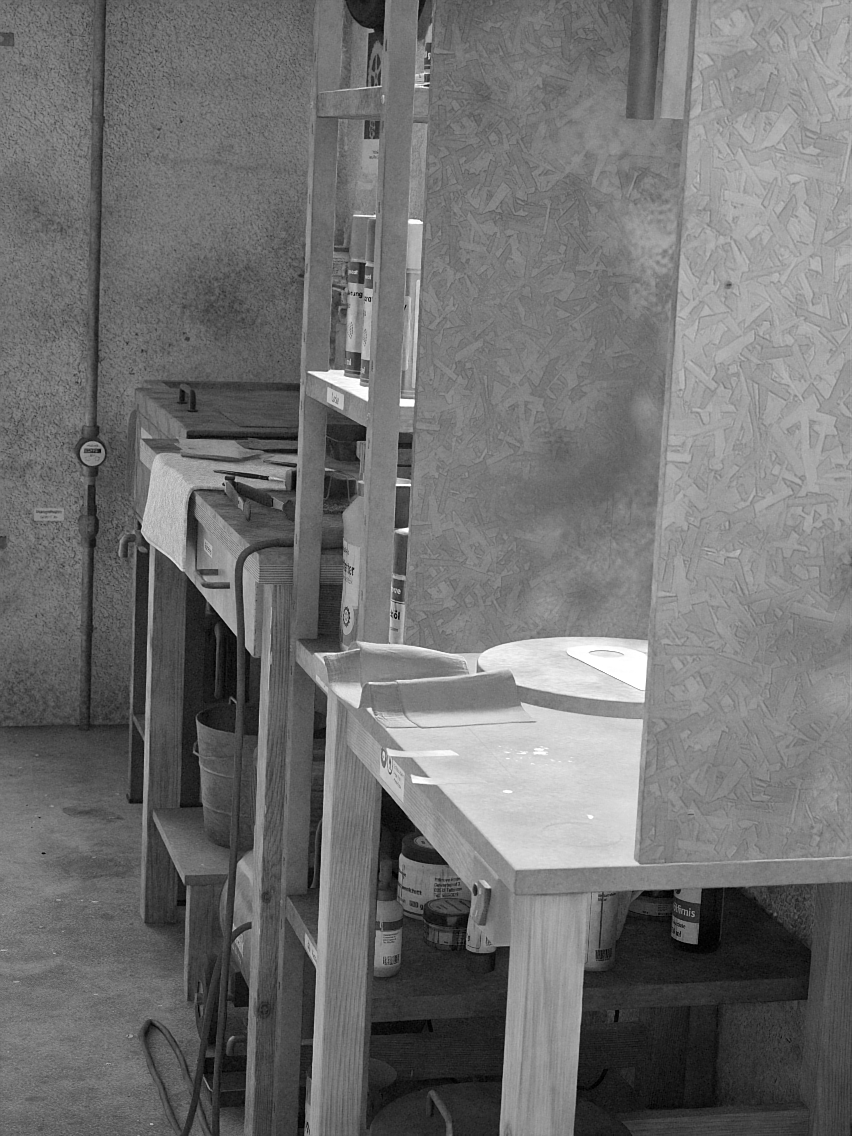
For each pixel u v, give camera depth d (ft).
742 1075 9.901
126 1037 11.583
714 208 5.423
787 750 5.740
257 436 13.229
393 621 8.312
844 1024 8.605
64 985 12.263
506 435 7.972
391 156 7.790
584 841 5.869
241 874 11.425
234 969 11.541
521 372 7.943
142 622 15.544
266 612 9.549
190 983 12.107
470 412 7.922
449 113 7.707
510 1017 5.826
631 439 8.094
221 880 12.045
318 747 11.213
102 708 17.886
